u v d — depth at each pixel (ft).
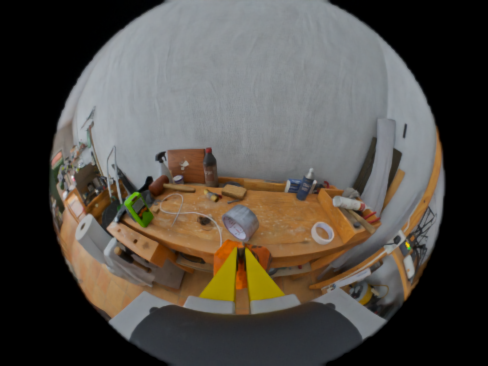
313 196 1.742
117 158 2.008
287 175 2.206
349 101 1.177
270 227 1.178
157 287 1.563
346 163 1.932
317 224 1.103
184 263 1.676
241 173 2.236
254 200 1.591
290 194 1.769
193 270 2.425
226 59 1.037
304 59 0.922
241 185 2.194
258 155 2.005
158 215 1.118
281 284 2.266
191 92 1.356
